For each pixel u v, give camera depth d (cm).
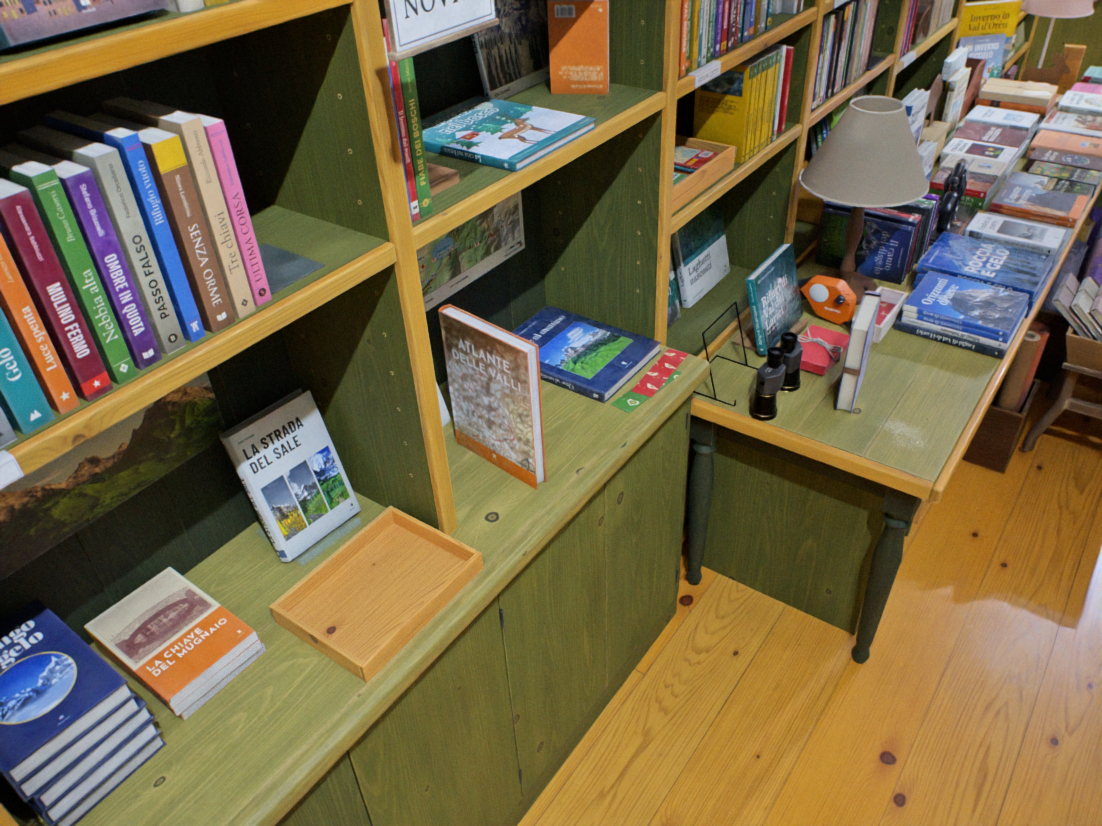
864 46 231.2
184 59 107.5
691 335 213.0
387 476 139.0
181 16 77.5
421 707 132.6
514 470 148.7
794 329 211.6
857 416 185.0
